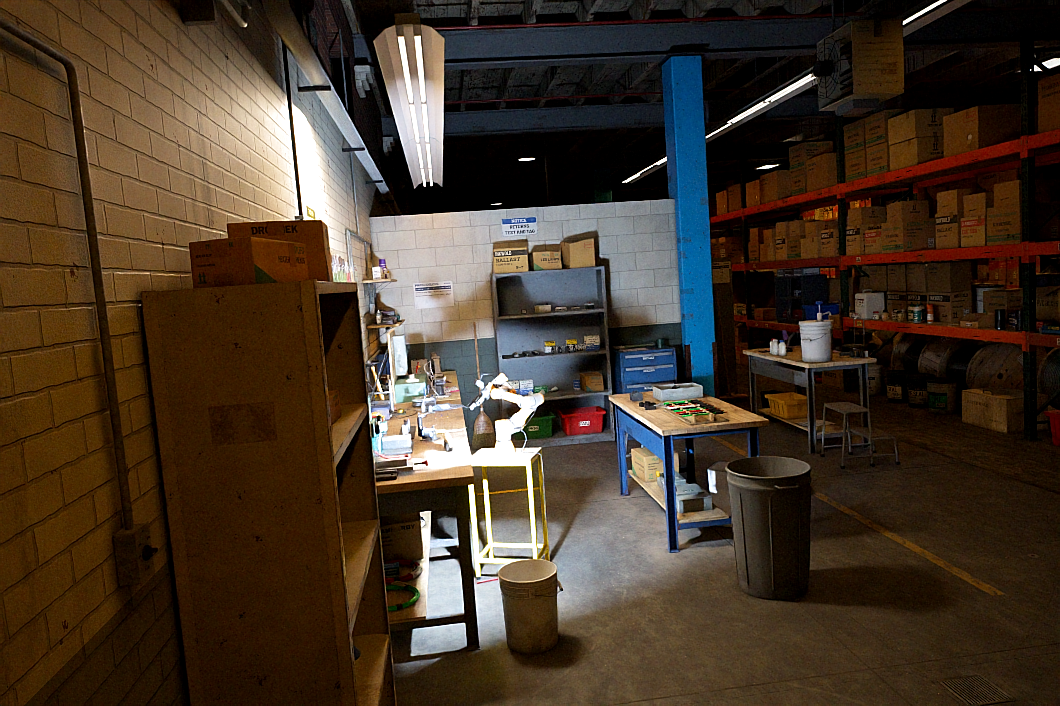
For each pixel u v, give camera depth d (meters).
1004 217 6.953
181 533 1.793
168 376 1.761
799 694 3.117
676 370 8.058
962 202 7.626
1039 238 6.808
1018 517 4.952
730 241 13.854
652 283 8.427
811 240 10.575
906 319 8.964
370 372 6.825
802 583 4.022
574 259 7.898
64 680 1.298
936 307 8.502
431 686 3.387
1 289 1.208
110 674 1.464
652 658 3.492
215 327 1.763
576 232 8.277
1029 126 6.564
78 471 1.405
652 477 5.707
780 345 7.508
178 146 2.116
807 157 10.622
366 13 7.906
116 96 1.720
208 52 2.491
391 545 4.392
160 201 1.941
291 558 1.831
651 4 7.550
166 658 1.739
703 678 3.291
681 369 8.553
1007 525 4.825
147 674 1.630
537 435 8.045
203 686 1.833
